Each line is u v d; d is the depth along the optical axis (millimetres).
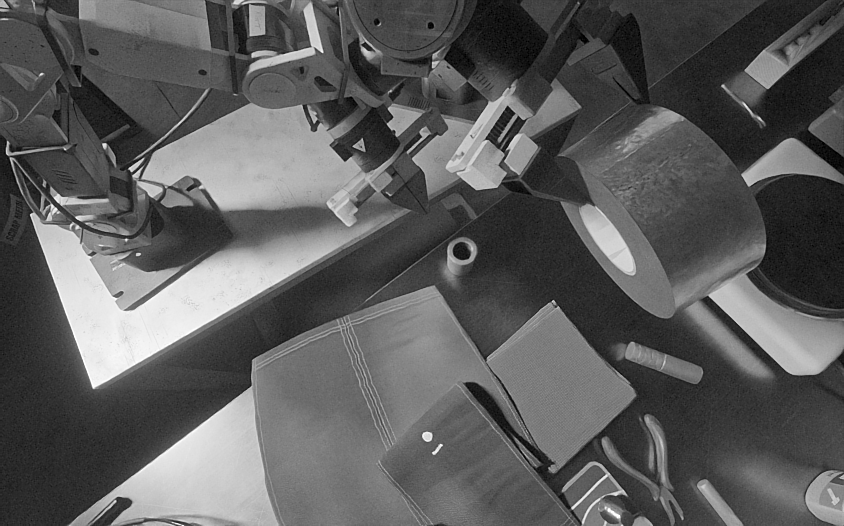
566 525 499
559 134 695
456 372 553
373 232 616
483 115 283
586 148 283
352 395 548
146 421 1410
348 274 1211
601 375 547
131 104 1794
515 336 569
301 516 510
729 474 517
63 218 448
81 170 383
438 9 185
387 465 500
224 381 832
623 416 539
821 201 539
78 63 289
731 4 1880
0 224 1310
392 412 540
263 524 512
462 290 593
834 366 552
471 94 644
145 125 1761
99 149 429
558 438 523
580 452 528
